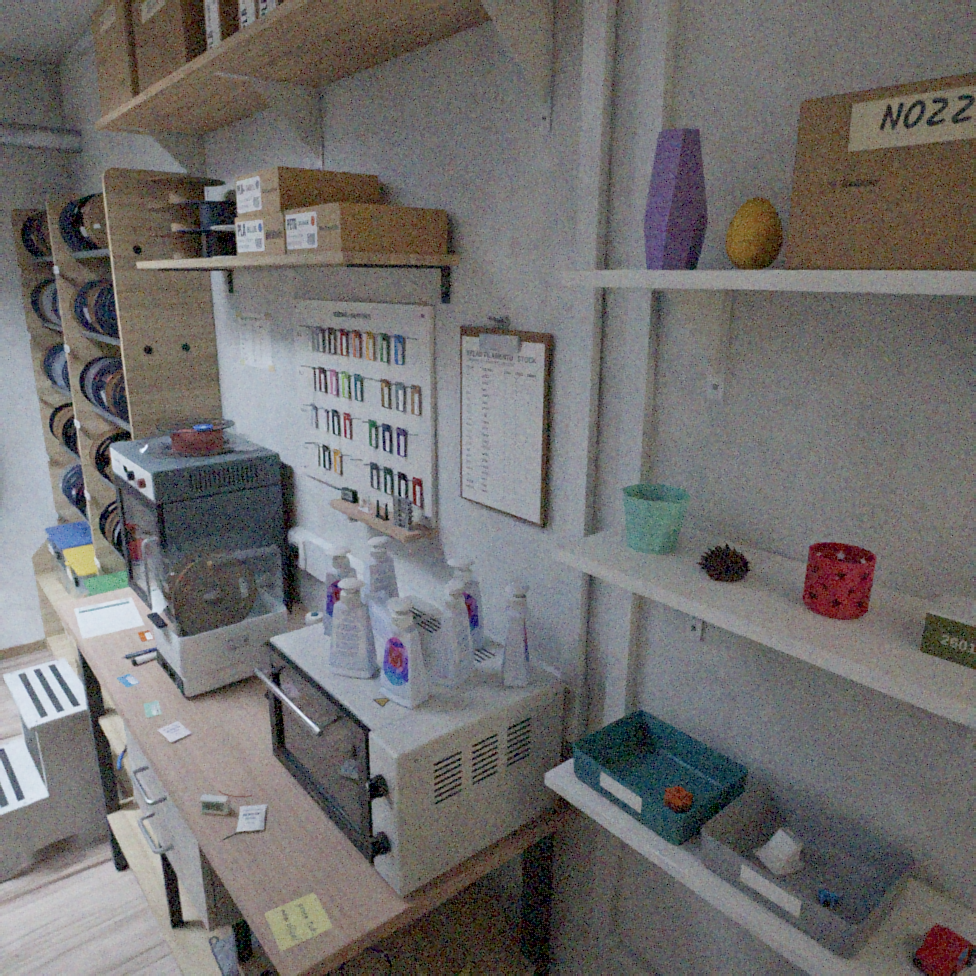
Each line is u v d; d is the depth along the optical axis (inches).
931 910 32.00
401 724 42.82
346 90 59.12
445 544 59.00
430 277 54.67
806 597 30.37
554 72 42.36
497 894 61.80
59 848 94.03
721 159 35.36
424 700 44.93
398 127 54.63
